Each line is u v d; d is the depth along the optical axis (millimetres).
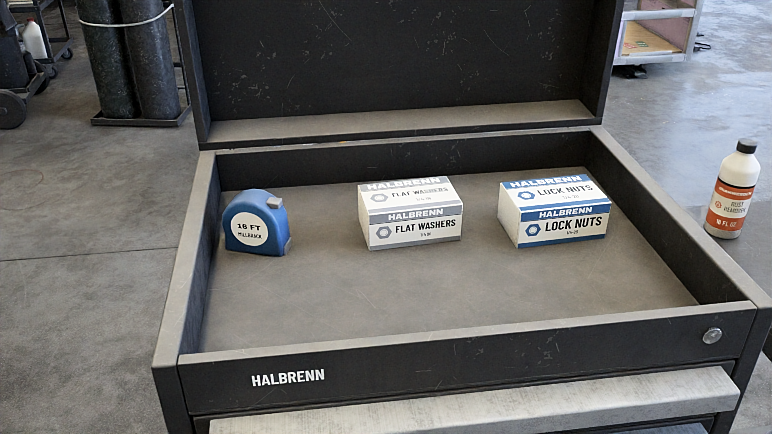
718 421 673
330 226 822
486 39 912
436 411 587
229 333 658
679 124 3969
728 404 607
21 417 2114
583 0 898
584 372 610
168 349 559
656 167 3508
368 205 766
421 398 600
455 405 592
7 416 2118
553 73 952
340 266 751
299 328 663
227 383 561
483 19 896
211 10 844
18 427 2080
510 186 800
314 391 579
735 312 594
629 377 618
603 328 583
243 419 581
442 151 909
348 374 573
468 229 813
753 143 1236
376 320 672
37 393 2201
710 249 674
